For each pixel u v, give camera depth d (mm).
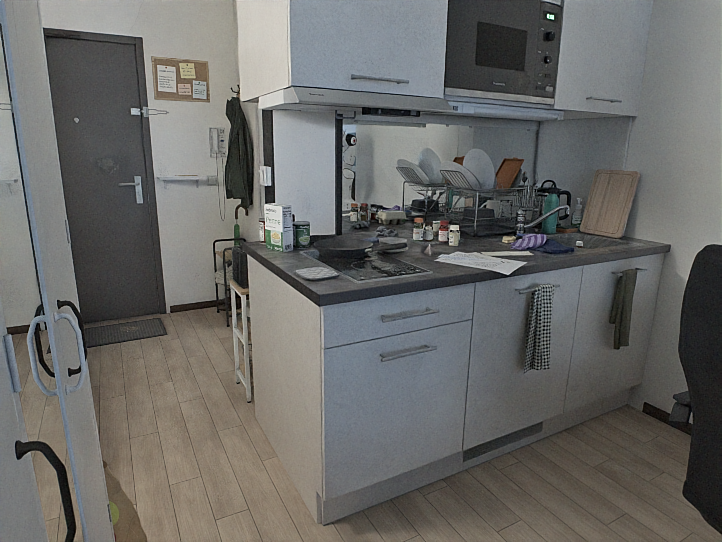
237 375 2667
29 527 414
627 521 1702
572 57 2001
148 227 3593
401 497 1817
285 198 2167
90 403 1171
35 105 789
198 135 3623
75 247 3384
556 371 2043
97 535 938
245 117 3532
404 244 1720
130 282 3617
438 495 1830
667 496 1828
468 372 1777
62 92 3139
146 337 3299
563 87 2014
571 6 1934
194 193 3704
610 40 2091
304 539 1610
